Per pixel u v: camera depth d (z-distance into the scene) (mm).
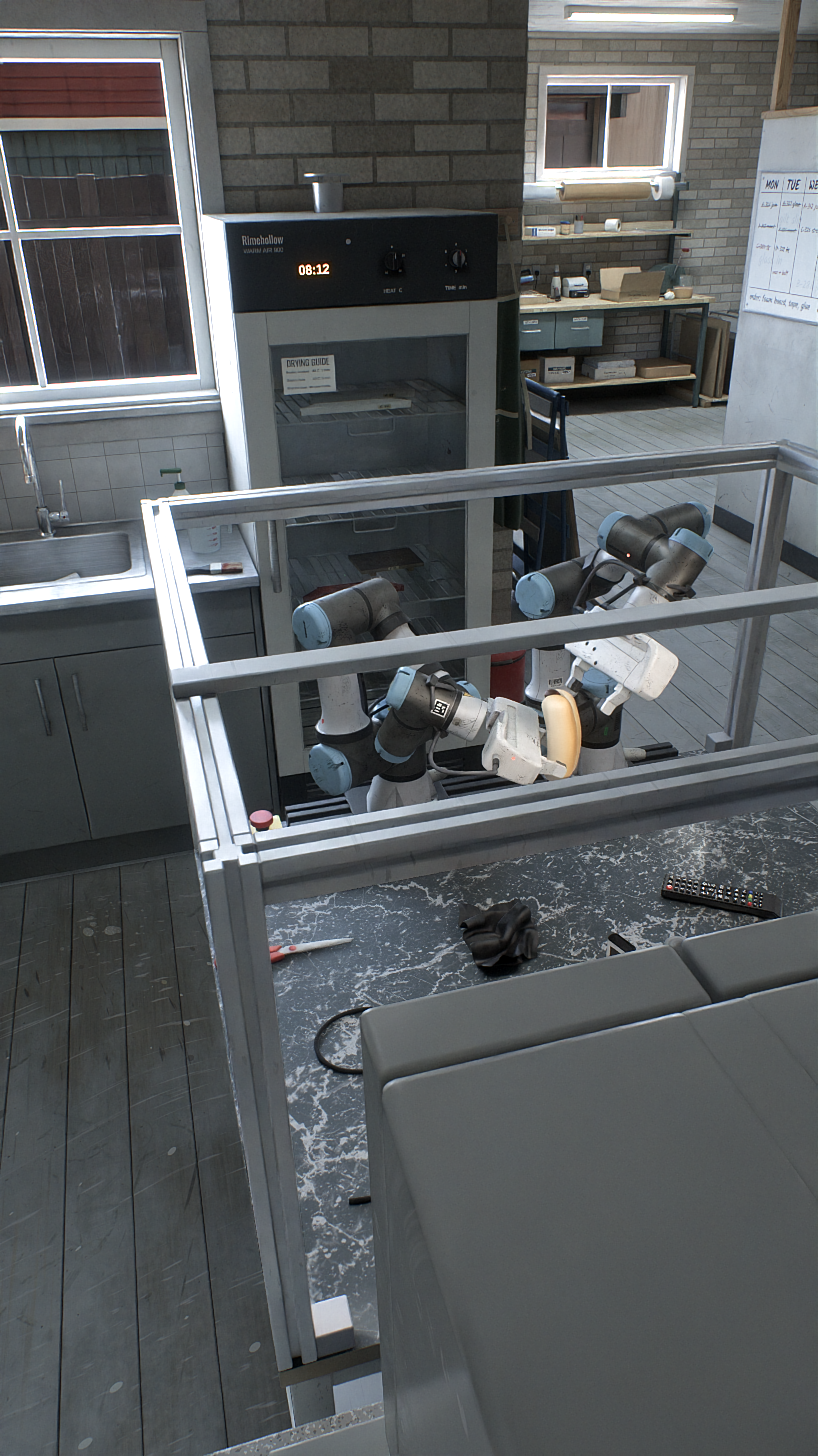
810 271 4719
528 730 1469
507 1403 214
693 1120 277
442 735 1467
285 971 1514
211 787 820
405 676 1426
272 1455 448
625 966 333
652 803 791
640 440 7671
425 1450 311
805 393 4901
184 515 1523
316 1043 1379
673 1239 246
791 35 4699
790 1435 208
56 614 2583
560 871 1715
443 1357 252
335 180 2815
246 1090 814
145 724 2792
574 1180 261
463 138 2854
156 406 2936
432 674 1425
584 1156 267
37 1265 1936
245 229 2280
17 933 2791
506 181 2937
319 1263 1107
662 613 1056
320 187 2641
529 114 7890
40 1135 2199
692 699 3933
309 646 1549
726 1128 274
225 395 2818
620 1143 271
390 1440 420
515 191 2957
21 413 2874
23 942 2758
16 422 2700
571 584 1636
